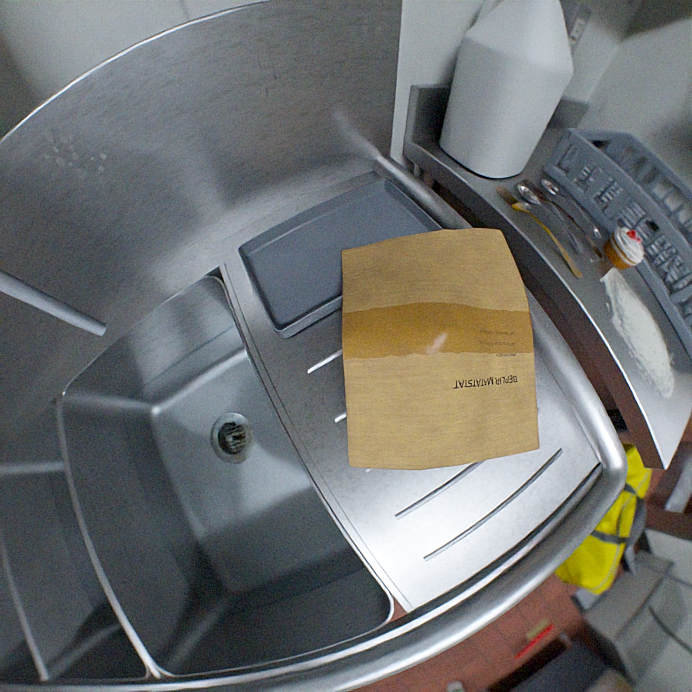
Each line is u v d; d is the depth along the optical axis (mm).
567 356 221
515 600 143
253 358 258
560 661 463
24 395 216
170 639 164
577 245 266
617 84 258
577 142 240
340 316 269
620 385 221
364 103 231
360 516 208
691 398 193
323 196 330
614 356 220
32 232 114
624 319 235
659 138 258
